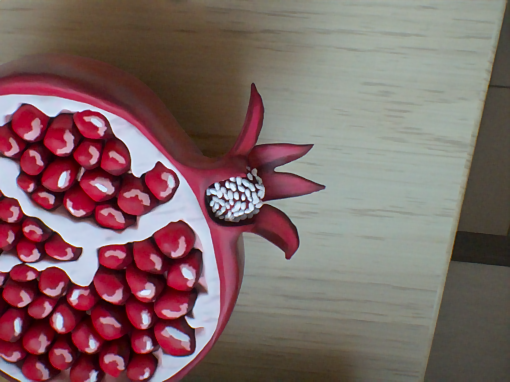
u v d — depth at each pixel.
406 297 0.259
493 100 0.979
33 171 0.195
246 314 0.269
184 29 0.230
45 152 0.194
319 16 0.224
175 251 0.200
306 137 0.240
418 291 0.257
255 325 0.270
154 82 0.238
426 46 0.224
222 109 0.239
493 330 0.859
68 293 0.213
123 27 0.232
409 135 0.235
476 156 1.012
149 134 0.189
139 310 0.210
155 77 0.238
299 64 0.231
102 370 0.222
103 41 0.235
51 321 0.216
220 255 0.200
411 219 0.247
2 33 0.238
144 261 0.203
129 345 0.218
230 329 0.272
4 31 0.237
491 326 0.866
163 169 0.193
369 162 0.241
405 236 0.249
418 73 0.227
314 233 0.253
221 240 0.198
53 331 0.220
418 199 0.244
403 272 0.255
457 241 1.025
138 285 0.205
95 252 0.204
